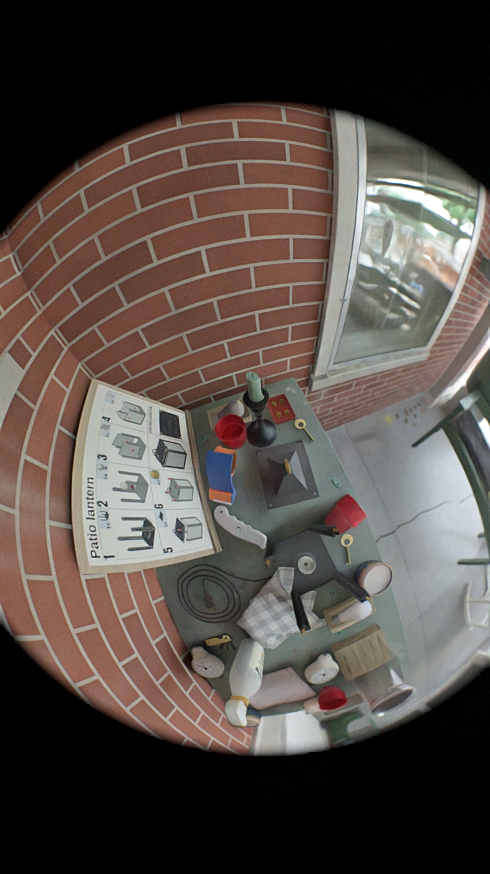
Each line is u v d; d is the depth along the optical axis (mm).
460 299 497
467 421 831
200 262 289
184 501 425
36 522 121
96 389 350
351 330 1158
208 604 332
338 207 200
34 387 176
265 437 545
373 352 787
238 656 205
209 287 349
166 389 566
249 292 394
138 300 302
